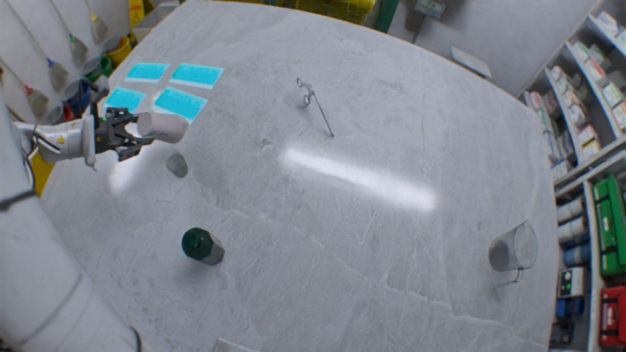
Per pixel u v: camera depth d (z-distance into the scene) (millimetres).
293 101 744
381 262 583
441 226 635
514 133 833
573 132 1026
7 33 662
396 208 643
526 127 869
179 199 591
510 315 535
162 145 644
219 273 534
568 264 989
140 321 452
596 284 608
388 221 626
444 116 798
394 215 634
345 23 955
